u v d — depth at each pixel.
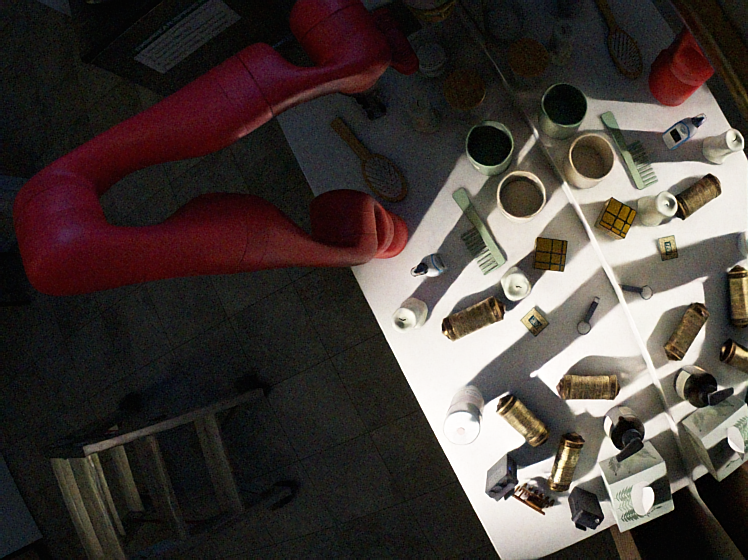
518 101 0.936
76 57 2.162
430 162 1.025
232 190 1.959
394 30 0.595
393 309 1.046
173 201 2.020
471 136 0.938
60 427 2.211
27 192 0.389
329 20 0.425
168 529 1.462
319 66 0.431
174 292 2.025
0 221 2.003
